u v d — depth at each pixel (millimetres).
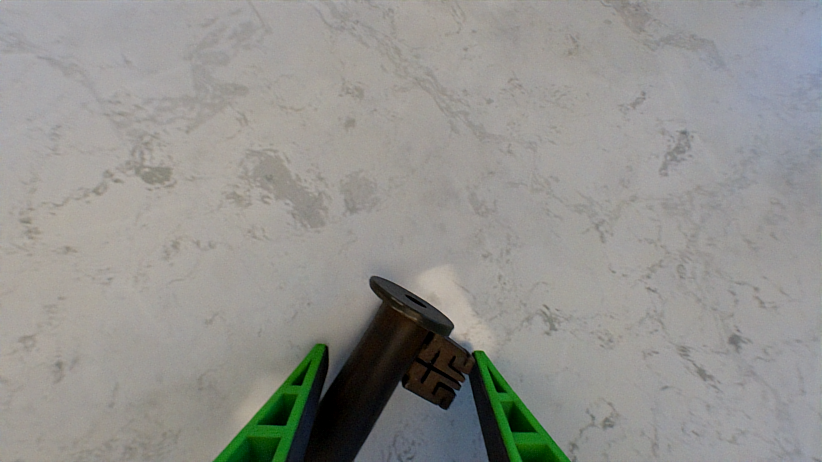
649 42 164
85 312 120
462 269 135
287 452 77
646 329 137
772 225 151
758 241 149
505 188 143
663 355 136
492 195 142
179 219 129
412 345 103
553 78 155
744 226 150
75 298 120
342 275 130
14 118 130
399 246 134
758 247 149
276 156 137
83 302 120
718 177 154
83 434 113
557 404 128
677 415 132
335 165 138
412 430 122
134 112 135
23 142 129
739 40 170
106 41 140
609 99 156
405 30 153
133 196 129
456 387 111
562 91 155
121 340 119
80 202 127
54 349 117
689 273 143
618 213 146
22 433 111
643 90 159
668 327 138
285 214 133
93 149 131
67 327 118
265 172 135
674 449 129
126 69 138
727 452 131
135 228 127
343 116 143
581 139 151
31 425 112
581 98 155
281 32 148
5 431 111
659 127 156
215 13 146
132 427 114
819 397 138
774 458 132
